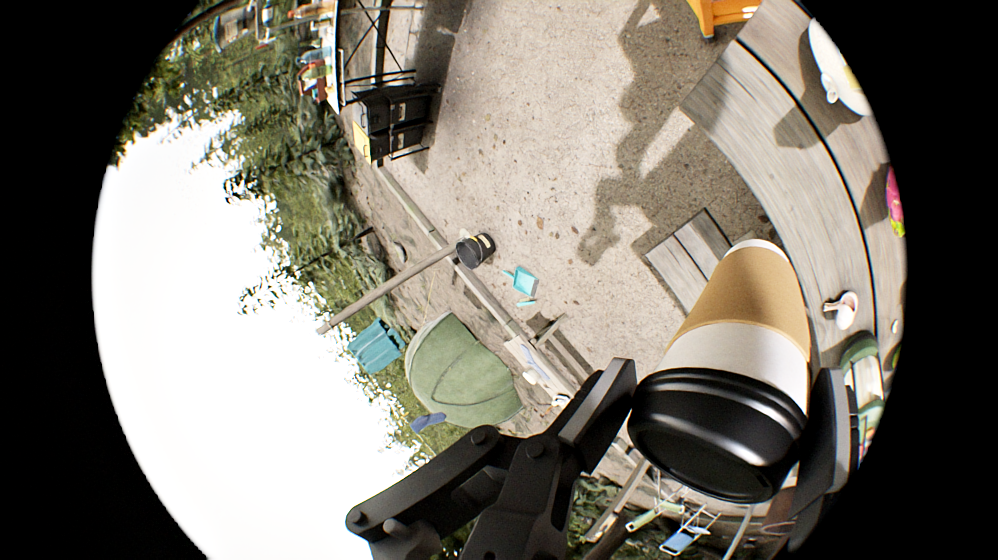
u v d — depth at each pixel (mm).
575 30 670
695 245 537
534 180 1378
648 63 587
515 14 756
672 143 728
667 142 741
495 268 2248
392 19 1217
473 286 2564
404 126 1637
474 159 1641
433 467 54
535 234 1629
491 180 1643
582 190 1185
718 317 51
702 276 559
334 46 658
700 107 192
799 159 112
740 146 178
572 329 1884
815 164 92
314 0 436
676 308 1096
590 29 629
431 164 2079
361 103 1226
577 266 1504
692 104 198
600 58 702
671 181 820
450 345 3632
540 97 1022
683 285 621
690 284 600
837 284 103
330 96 1014
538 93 1013
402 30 1253
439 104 1544
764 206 187
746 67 106
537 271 1827
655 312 1217
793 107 83
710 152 626
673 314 1126
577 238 1386
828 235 106
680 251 582
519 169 1410
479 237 1977
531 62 916
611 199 1091
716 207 717
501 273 2217
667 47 486
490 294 2579
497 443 58
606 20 556
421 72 1448
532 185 1411
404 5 1046
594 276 1440
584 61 756
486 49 1008
